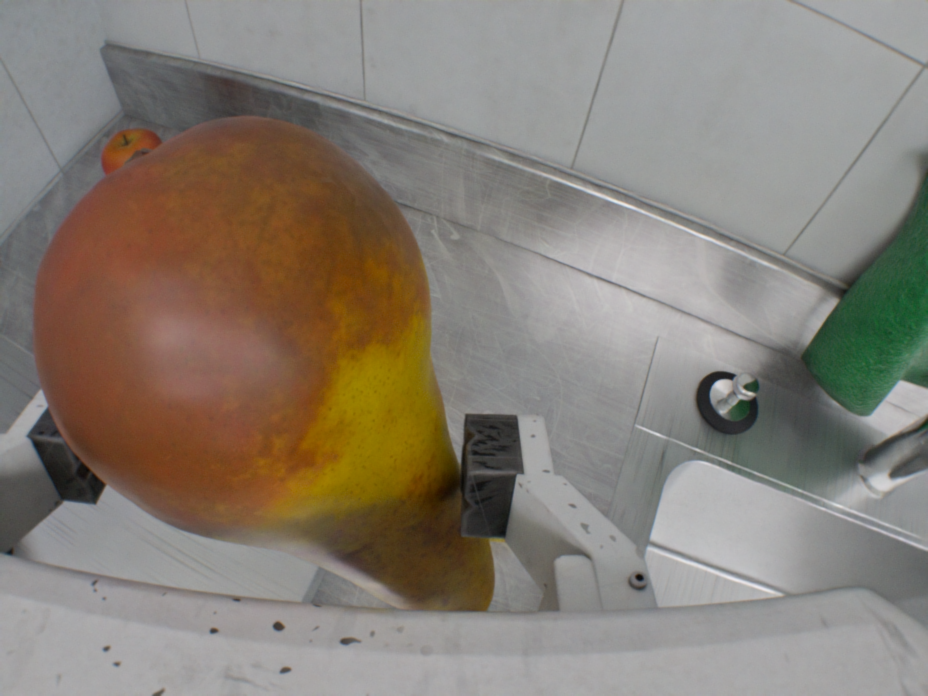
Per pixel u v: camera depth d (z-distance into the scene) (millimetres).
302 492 80
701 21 331
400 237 87
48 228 525
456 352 495
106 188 66
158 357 64
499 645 59
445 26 410
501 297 526
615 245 503
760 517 503
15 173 504
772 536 526
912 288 347
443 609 117
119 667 51
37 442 90
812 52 312
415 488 101
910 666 54
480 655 58
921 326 348
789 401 497
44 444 90
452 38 418
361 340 78
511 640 60
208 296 65
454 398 474
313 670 55
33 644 51
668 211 461
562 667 57
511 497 97
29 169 520
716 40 337
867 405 421
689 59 357
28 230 522
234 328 66
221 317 66
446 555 109
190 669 53
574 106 429
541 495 89
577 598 73
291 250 70
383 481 94
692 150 417
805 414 492
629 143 437
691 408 485
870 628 59
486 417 105
